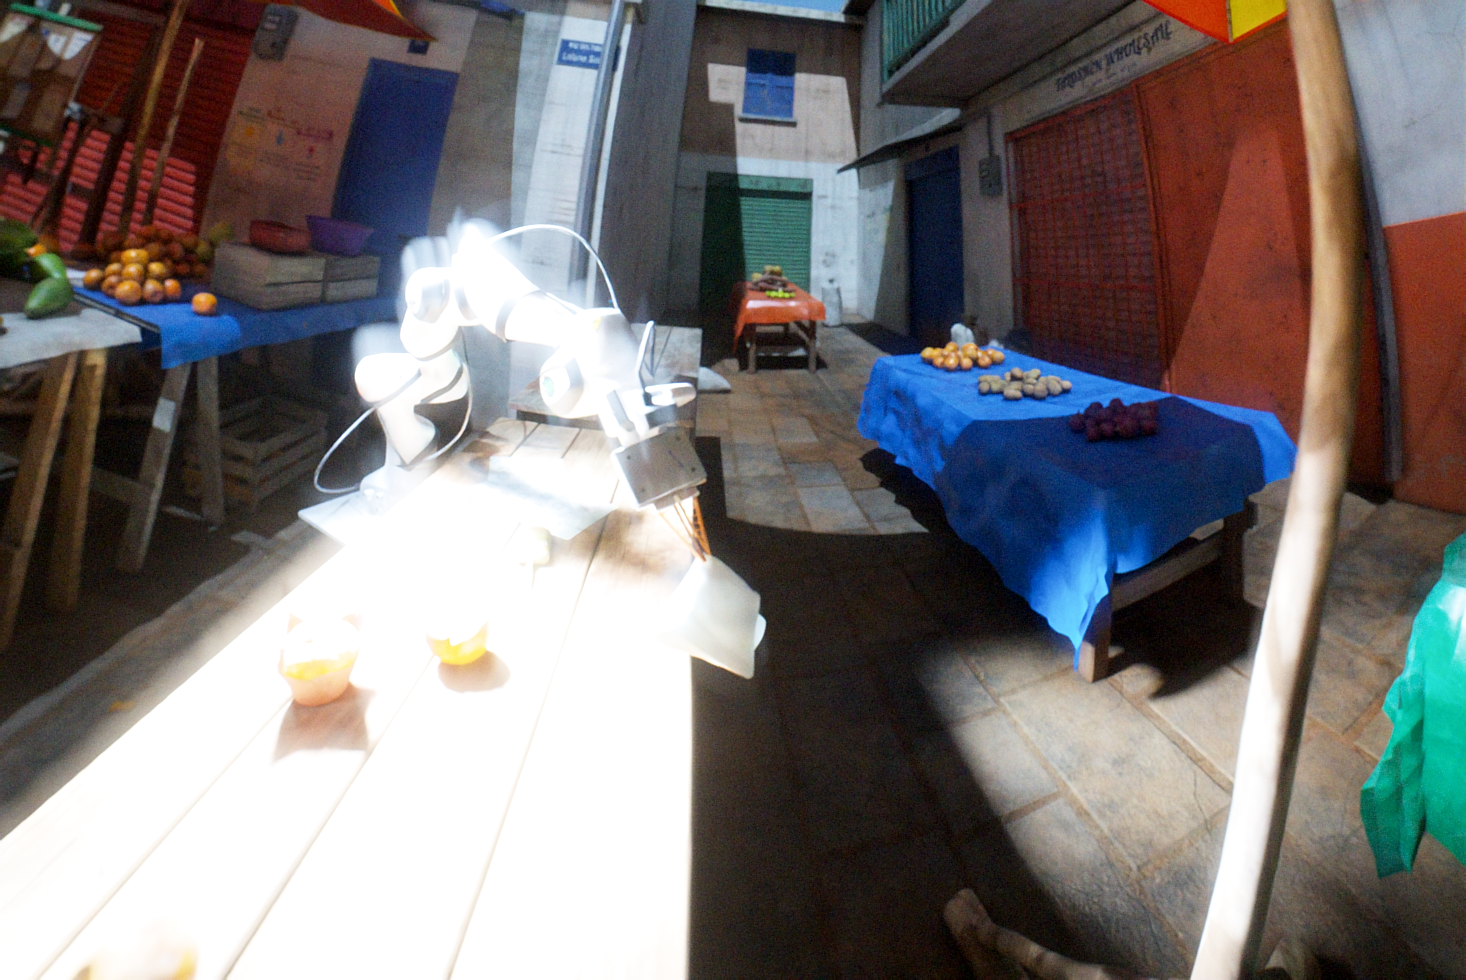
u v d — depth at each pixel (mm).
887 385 2081
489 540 466
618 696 255
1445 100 1253
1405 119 1401
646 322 4657
